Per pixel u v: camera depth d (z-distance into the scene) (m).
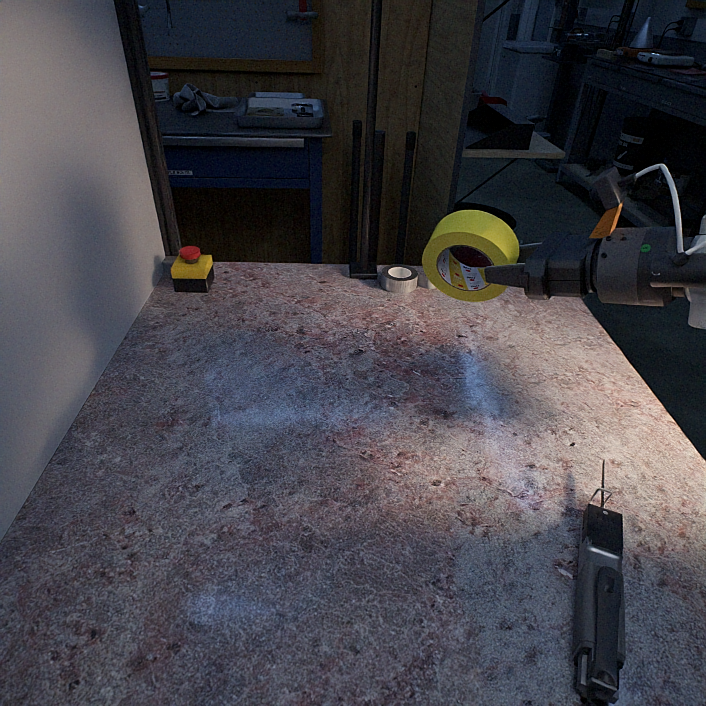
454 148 1.529
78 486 0.632
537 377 0.842
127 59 0.881
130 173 0.911
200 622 0.504
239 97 1.884
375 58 0.873
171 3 1.693
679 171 3.445
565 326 0.974
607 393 0.814
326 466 0.672
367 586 0.540
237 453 0.685
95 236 0.781
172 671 0.467
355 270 1.108
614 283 0.563
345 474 0.662
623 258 0.551
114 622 0.501
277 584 0.538
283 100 1.716
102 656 0.476
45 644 0.483
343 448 0.699
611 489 0.657
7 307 0.573
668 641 0.504
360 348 0.892
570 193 3.912
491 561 0.568
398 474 0.665
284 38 1.776
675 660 0.490
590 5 4.694
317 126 1.512
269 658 0.479
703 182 3.383
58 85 0.671
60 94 0.677
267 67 1.814
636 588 0.548
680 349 2.229
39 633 0.490
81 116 0.733
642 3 3.967
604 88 3.418
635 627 0.514
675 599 0.540
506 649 0.493
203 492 0.631
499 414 0.766
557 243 0.628
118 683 0.458
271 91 1.892
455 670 0.476
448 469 0.675
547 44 4.959
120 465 0.661
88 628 0.496
